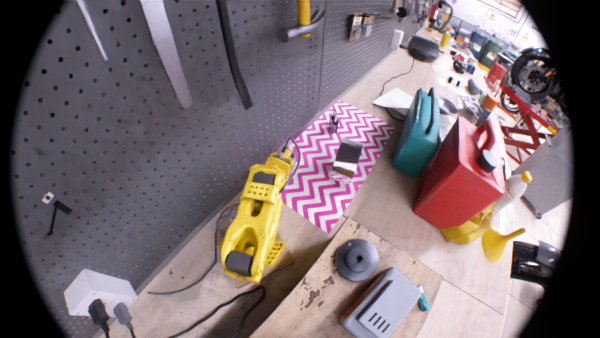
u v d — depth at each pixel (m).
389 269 0.244
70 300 0.138
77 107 0.118
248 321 0.315
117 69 0.139
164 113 0.224
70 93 0.105
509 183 0.361
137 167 0.223
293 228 0.441
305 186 0.505
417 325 0.208
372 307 0.201
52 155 0.108
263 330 0.224
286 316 0.239
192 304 0.327
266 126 0.439
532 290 0.725
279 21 0.288
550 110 2.738
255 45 0.285
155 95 0.199
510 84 1.346
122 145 0.189
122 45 0.129
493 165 0.241
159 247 0.326
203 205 0.393
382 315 0.192
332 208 0.468
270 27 0.283
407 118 0.563
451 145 0.350
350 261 0.274
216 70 0.257
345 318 0.207
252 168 0.347
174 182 0.298
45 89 0.080
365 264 0.269
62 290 0.139
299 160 0.354
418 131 0.416
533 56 0.948
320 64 0.476
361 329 0.191
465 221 0.336
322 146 0.583
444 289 0.321
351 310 0.217
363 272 0.267
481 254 0.352
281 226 0.445
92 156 0.155
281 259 0.384
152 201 0.271
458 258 0.360
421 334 0.267
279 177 0.313
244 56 0.282
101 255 0.204
